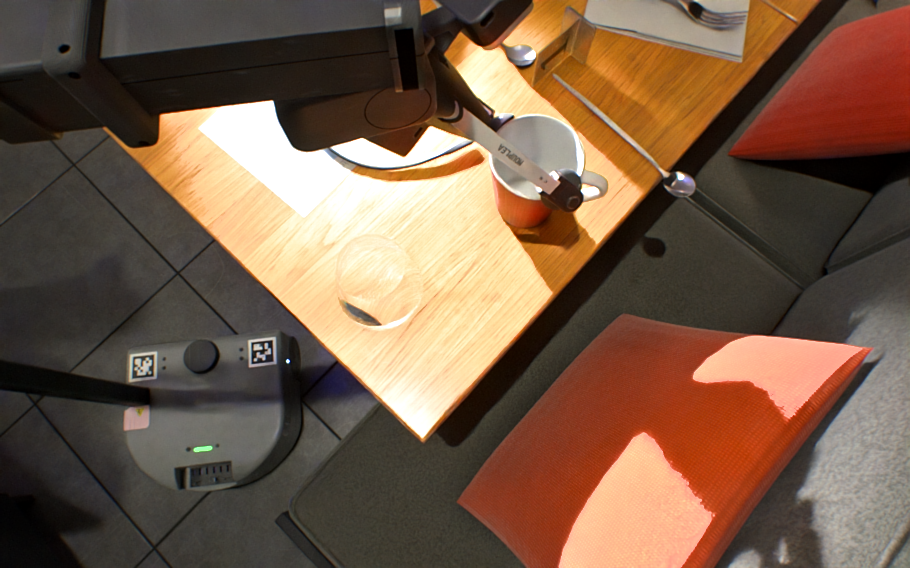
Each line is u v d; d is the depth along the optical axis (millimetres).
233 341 1139
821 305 721
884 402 445
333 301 555
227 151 603
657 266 881
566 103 624
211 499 1198
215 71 170
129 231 1381
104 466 1216
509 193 489
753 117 958
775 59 991
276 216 581
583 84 632
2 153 1445
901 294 555
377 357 539
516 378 823
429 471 787
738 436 492
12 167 1433
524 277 563
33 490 1200
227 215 581
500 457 723
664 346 651
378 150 605
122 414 1250
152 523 1183
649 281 872
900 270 597
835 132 780
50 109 173
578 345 840
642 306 857
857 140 756
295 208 584
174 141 607
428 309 553
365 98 229
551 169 557
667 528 472
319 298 555
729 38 648
